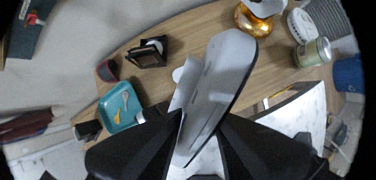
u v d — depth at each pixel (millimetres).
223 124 61
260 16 98
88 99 651
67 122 956
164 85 278
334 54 516
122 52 300
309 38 145
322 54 92
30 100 192
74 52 217
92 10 142
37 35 75
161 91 280
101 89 324
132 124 277
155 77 281
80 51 231
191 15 254
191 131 67
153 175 53
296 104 244
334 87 578
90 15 151
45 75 189
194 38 257
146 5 207
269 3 68
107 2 147
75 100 531
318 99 212
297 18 150
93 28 190
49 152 816
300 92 266
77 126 547
